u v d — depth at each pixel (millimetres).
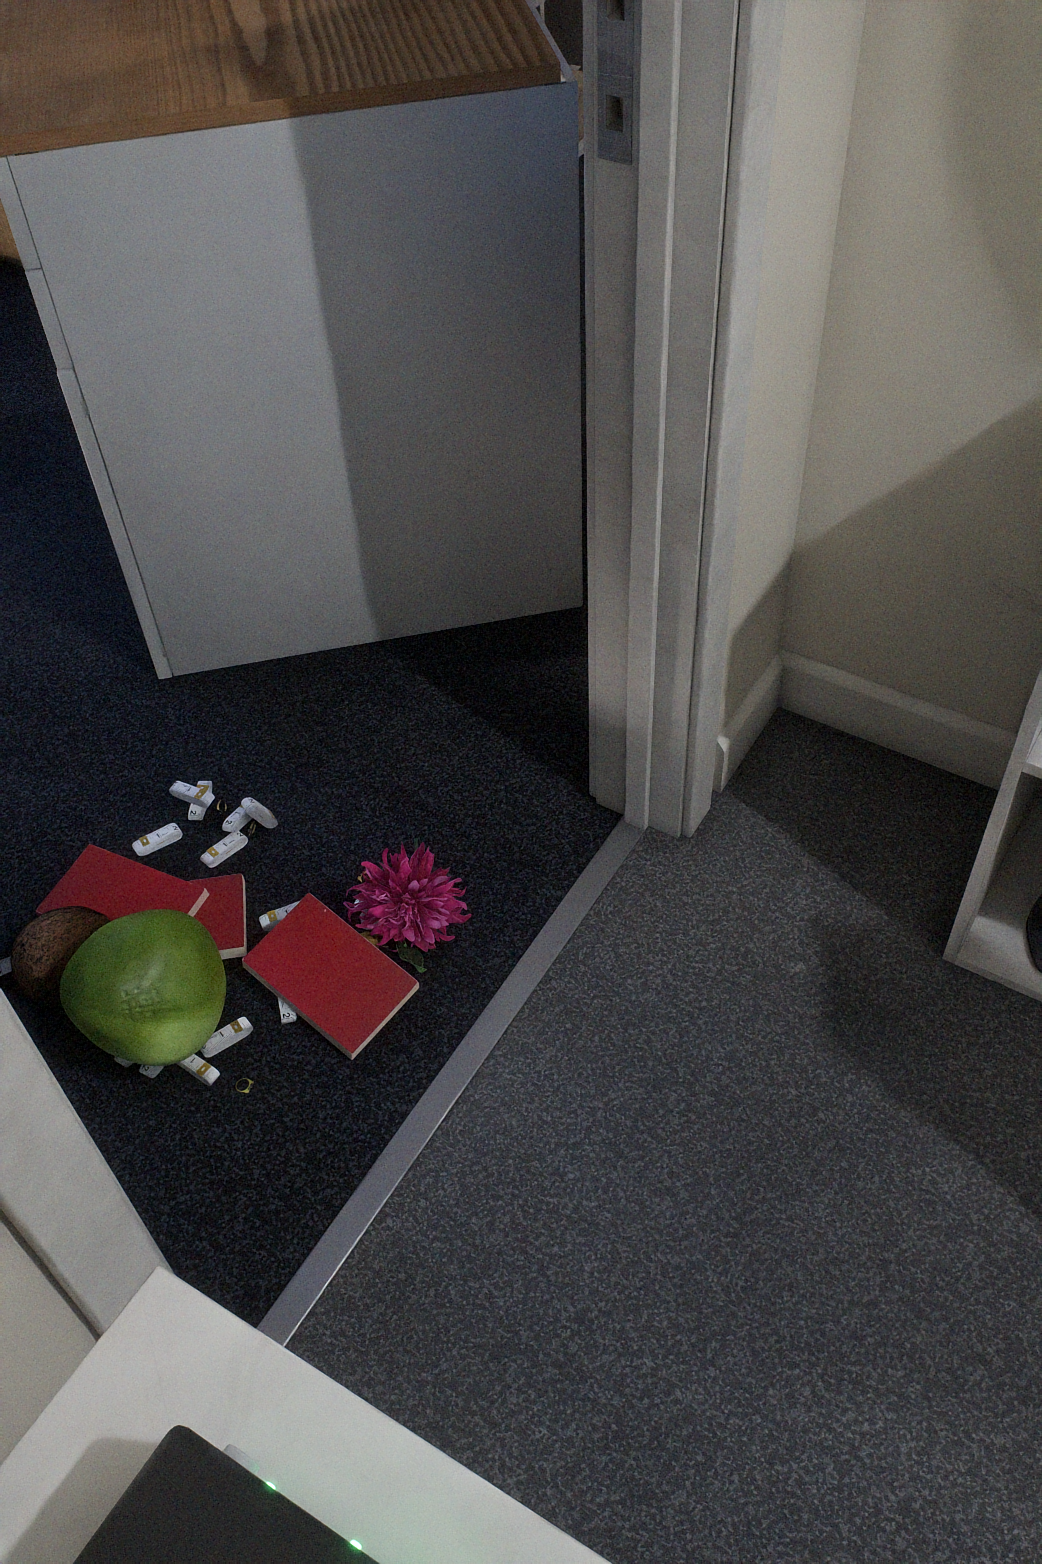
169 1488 457
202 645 1968
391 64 1486
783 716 1901
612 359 1305
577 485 1894
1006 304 1368
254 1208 1468
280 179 1503
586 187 1200
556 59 1477
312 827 1808
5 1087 727
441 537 1913
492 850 1770
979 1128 1491
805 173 1276
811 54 1182
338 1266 1418
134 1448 503
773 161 1198
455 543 1925
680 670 1550
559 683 1962
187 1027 1490
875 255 1406
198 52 1530
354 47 1520
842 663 1814
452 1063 1567
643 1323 1371
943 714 1769
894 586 1682
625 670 1601
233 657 1997
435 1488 490
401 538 1900
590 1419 1314
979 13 1203
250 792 1853
